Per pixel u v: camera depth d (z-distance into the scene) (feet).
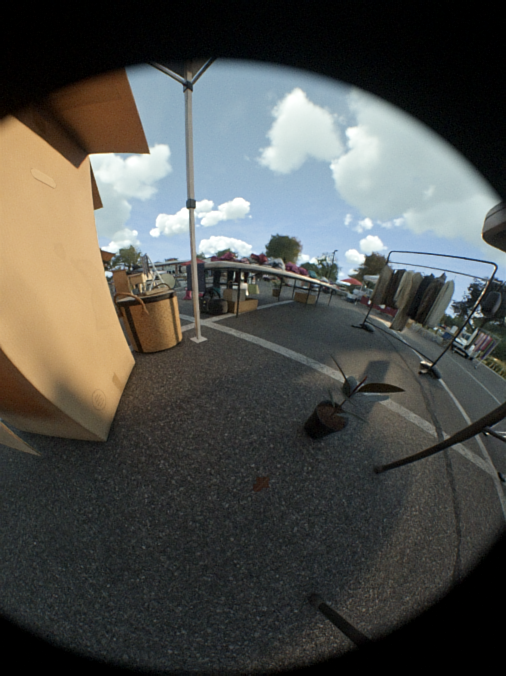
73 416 0.909
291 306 7.062
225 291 4.884
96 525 0.537
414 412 1.131
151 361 2.608
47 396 0.680
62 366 0.869
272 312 5.513
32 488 0.575
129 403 1.786
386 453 0.853
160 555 0.433
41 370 0.651
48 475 0.775
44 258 0.500
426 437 0.714
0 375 0.440
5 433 0.337
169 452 1.268
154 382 2.136
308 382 2.045
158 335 2.626
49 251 0.514
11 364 0.426
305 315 5.571
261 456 1.206
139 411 1.686
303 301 8.666
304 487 0.869
